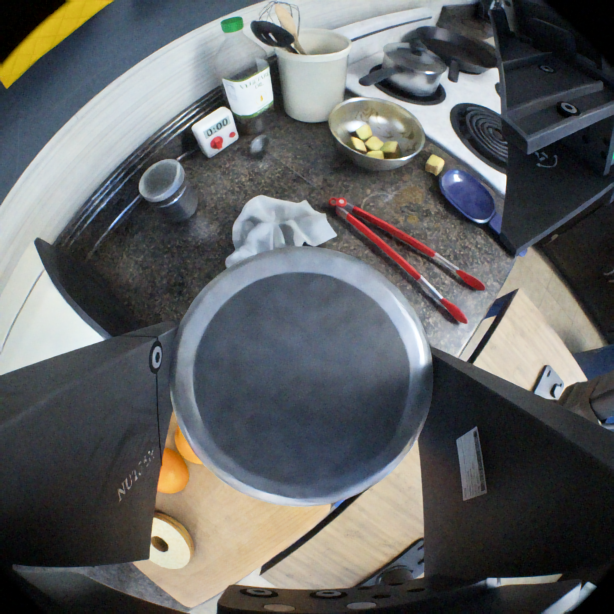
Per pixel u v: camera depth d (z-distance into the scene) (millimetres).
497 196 473
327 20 445
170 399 80
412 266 448
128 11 176
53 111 223
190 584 334
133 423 56
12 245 301
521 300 480
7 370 256
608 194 83
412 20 514
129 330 379
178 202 418
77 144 305
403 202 470
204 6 254
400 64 445
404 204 469
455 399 68
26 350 265
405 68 451
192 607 335
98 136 329
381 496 425
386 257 451
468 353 1316
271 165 489
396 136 477
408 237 432
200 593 330
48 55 141
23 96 157
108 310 363
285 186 479
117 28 192
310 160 489
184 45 307
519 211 91
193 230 468
